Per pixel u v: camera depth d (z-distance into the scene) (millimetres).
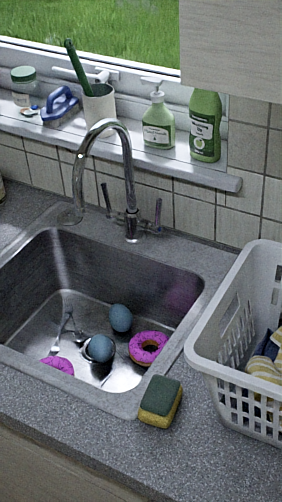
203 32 848
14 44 1681
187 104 1492
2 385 1228
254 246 1177
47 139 1553
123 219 1512
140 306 1602
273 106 1225
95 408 1174
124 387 1455
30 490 1465
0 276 1502
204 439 1112
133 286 1573
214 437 1114
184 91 1474
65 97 1614
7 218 1641
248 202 1395
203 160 1407
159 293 1538
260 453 1086
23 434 1295
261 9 790
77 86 1613
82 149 1226
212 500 1027
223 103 1440
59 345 1564
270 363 1123
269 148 1285
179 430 1128
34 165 1689
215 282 1409
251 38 818
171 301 1532
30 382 1229
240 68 851
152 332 1533
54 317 1638
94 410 1171
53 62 1625
